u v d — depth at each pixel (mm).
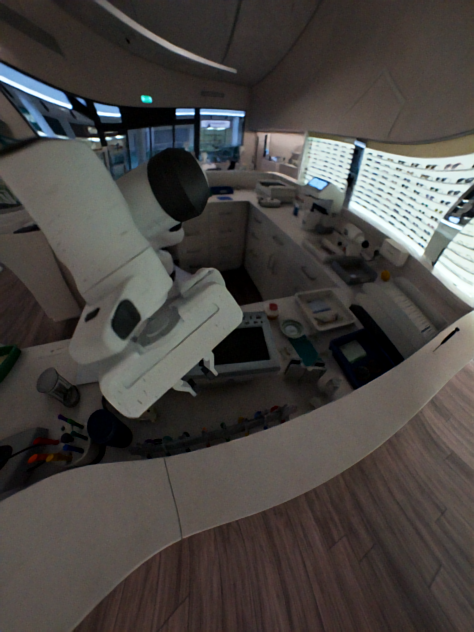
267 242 1718
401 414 329
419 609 719
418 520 859
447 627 715
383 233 1096
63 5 3836
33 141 96
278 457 285
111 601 661
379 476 1000
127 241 156
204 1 2925
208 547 745
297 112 3864
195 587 675
